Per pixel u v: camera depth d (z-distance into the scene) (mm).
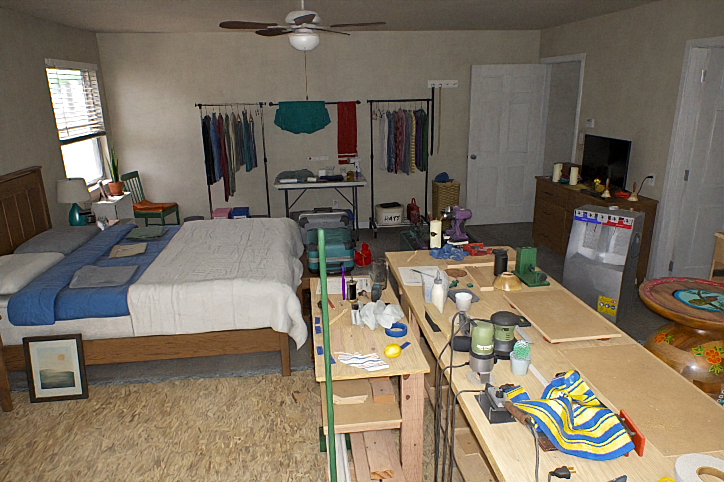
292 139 6300
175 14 4432
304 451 2611
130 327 3105
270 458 2566
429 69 6252
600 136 4892
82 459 2584
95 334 3093
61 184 4421
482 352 1617
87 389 3093
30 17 4311
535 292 2276
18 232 3862
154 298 2971
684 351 2709
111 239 3948
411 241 3357
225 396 3092
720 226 4341
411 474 2083
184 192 6331
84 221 4609
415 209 6307
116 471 2498
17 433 2792
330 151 6399
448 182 6415
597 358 1784
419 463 2072
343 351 1994
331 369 1868
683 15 3966
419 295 2362
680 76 4030
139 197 6283
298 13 3291
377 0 3914
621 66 4756
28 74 4231
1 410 2998
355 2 3987
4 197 3685
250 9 4235
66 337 3027
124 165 6153
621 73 4762
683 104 4015
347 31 6013
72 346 3050
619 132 4838
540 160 6649
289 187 5833
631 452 1335
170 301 2983
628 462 1300
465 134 6542
